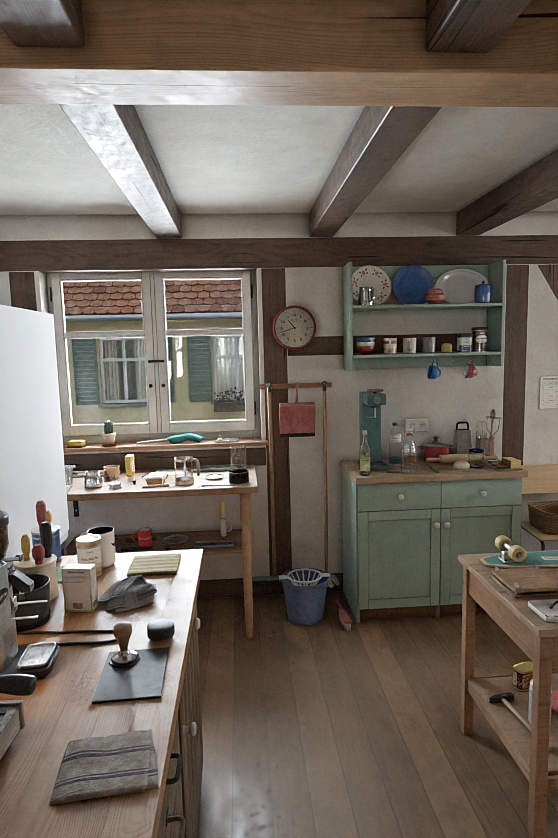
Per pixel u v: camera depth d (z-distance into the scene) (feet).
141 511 12.032
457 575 11.103
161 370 12.005
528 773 6.132
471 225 11.007
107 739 3.474
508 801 6.709
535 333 12.188
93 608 5.241
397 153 6.657
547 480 12.338
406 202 10.824
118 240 11.315
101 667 4.312
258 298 11.663
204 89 4.611
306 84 4.567
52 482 8.098
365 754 7.538
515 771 7.176
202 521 12.157
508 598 6.358
